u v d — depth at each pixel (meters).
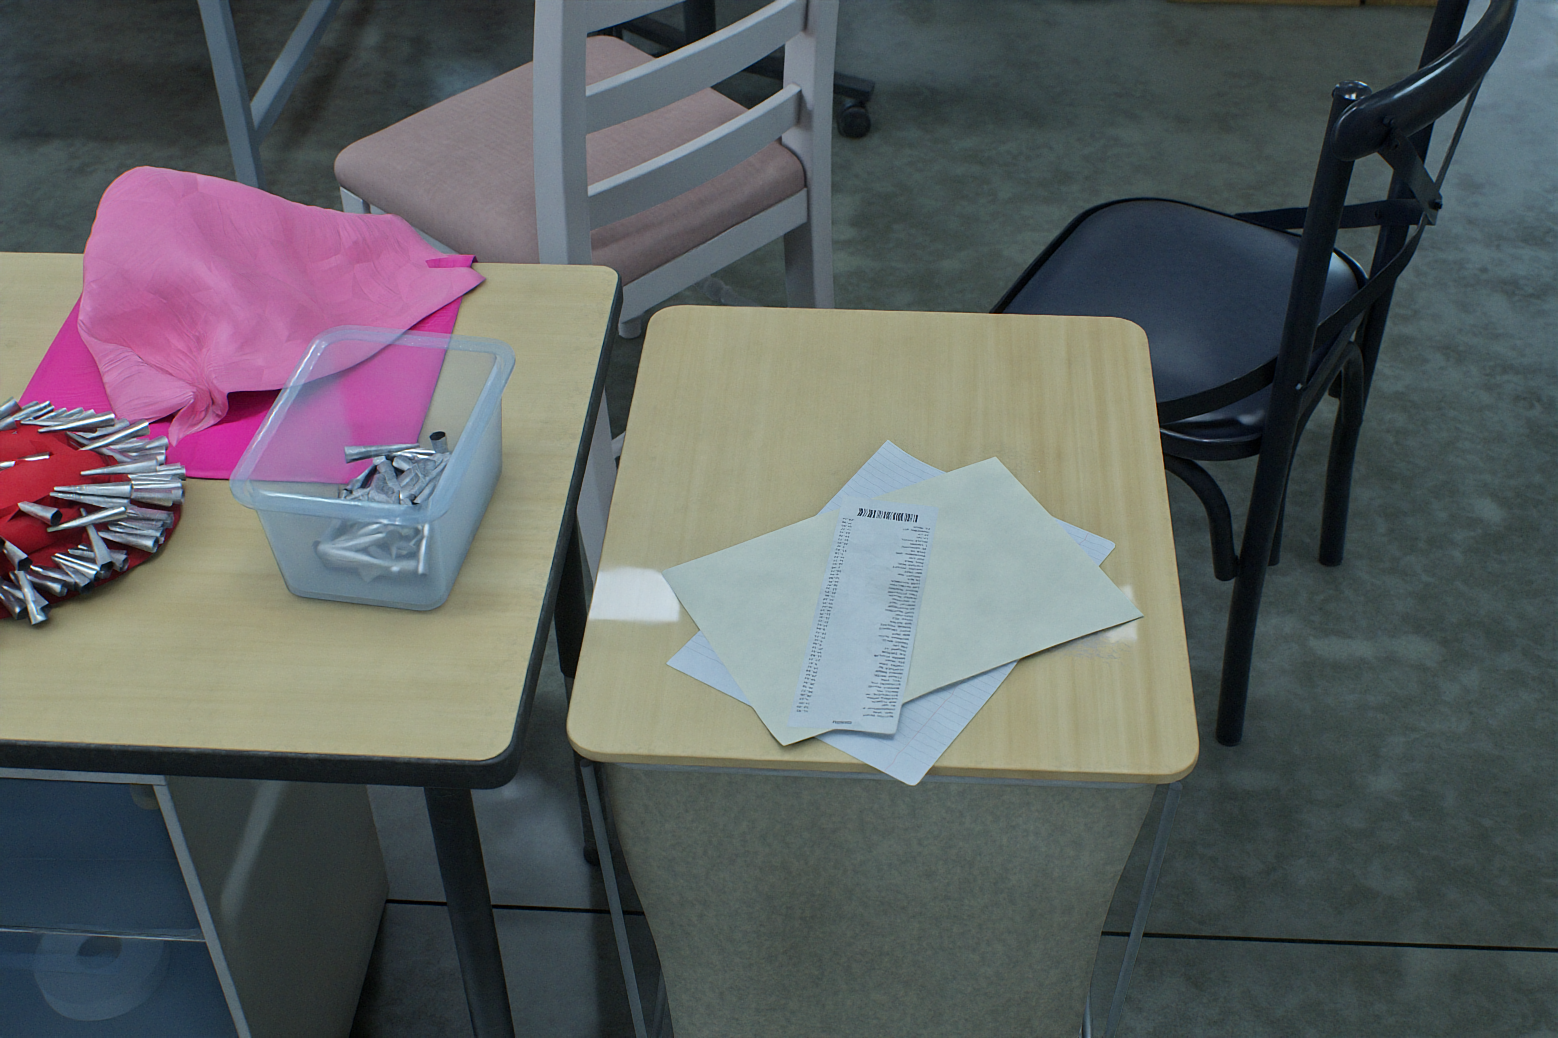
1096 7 3.746
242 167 2.999
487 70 3.579
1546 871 2.148
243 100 2.933
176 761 1.317
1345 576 2.517
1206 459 2.047
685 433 1.608
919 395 1.644
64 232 3.180
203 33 3.710
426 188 2.331
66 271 1.753
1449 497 2.634
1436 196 1.965
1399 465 2.686
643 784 1.397
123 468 1.438
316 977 1.882
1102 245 2.266
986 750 1.339
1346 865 2.159
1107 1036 1.564
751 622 1.436
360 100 3.500
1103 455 1.580
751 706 1.373
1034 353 1.687
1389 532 2.581
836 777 1.362
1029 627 1.426
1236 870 2.156
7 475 1.433
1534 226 3.145
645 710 1.371
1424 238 3.120
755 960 1.544
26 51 3.668
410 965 2.071
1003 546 1.496
